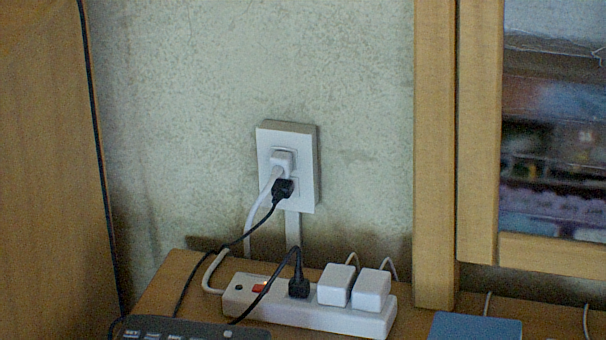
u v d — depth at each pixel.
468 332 1.905
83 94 2.017
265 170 2.058
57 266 2.010
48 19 1.861
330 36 1.961
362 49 1.957
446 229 1.949
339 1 1.932
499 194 1.921
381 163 2.036
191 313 2.033
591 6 1.760
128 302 2.280
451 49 1.823
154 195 2.166
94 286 2.130
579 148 1.857
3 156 1.830
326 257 2.138
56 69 1.933
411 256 2.097
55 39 1.919
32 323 1.961
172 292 2.070
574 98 1.825
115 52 2.063
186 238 2.189
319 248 2.133
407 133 2.001
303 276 1.991
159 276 2.099
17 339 1.927
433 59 1.834
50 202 1.966
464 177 1.913
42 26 1.848
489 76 1.832
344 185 2.069
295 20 1.963
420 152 1.903
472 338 1.895
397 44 1.940
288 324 2.002
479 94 1.848
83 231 2.072
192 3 1.992
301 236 2.124
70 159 2.006
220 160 2.104
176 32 2.021
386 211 2.072
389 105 1.988
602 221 1.899
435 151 1.897
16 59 1.829
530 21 1.791
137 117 2.107
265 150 2.042
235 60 2.017
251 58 2.009
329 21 1.950
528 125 1.861
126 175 2.162
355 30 1.946
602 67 1.795
